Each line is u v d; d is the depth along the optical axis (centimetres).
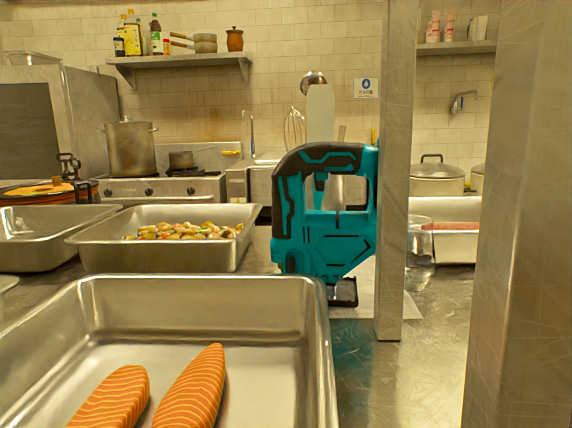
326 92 60.7
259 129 269.1
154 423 26.9
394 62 33.8
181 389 30.4
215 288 41.6
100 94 248.6
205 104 268.0
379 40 249.7
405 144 35.4
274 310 41.3
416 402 31.4
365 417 30.0
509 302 13.2
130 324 42.8
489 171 14.5
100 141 248.1
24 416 31.4
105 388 30.8
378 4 244.8
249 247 71.9
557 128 11.8
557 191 12.2
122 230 73.1
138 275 42.8
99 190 209.2
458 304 47.5
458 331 41.5
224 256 56.5
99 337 42.0
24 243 59.4
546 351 13.5
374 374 35.0
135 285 42.3
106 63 241.2
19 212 83.9
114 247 57.3
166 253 57.1
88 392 33.8
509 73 13.0
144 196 207.9
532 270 12.8
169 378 35.2
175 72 264.5
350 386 33.5
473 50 235.9
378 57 252.1
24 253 60.1
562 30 11.1
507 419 14.2
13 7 263.1
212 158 270.0
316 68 256.7
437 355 37.5
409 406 31.0
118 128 210.6
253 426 29.3
